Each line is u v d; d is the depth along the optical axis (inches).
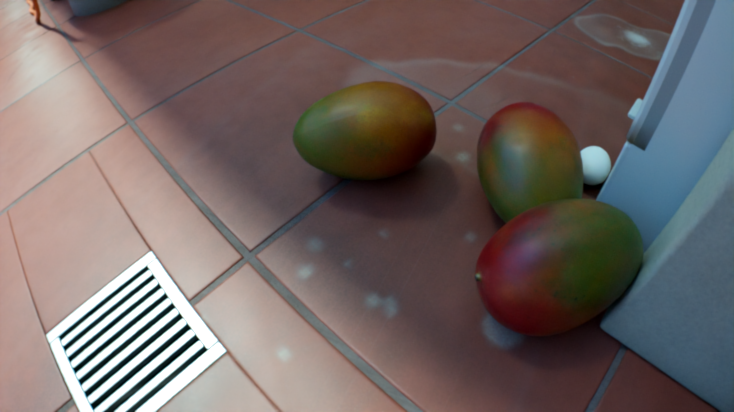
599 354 12.88
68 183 18.02
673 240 9.58
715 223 8.17
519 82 23.24
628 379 12.19
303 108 21.44
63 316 13.32
